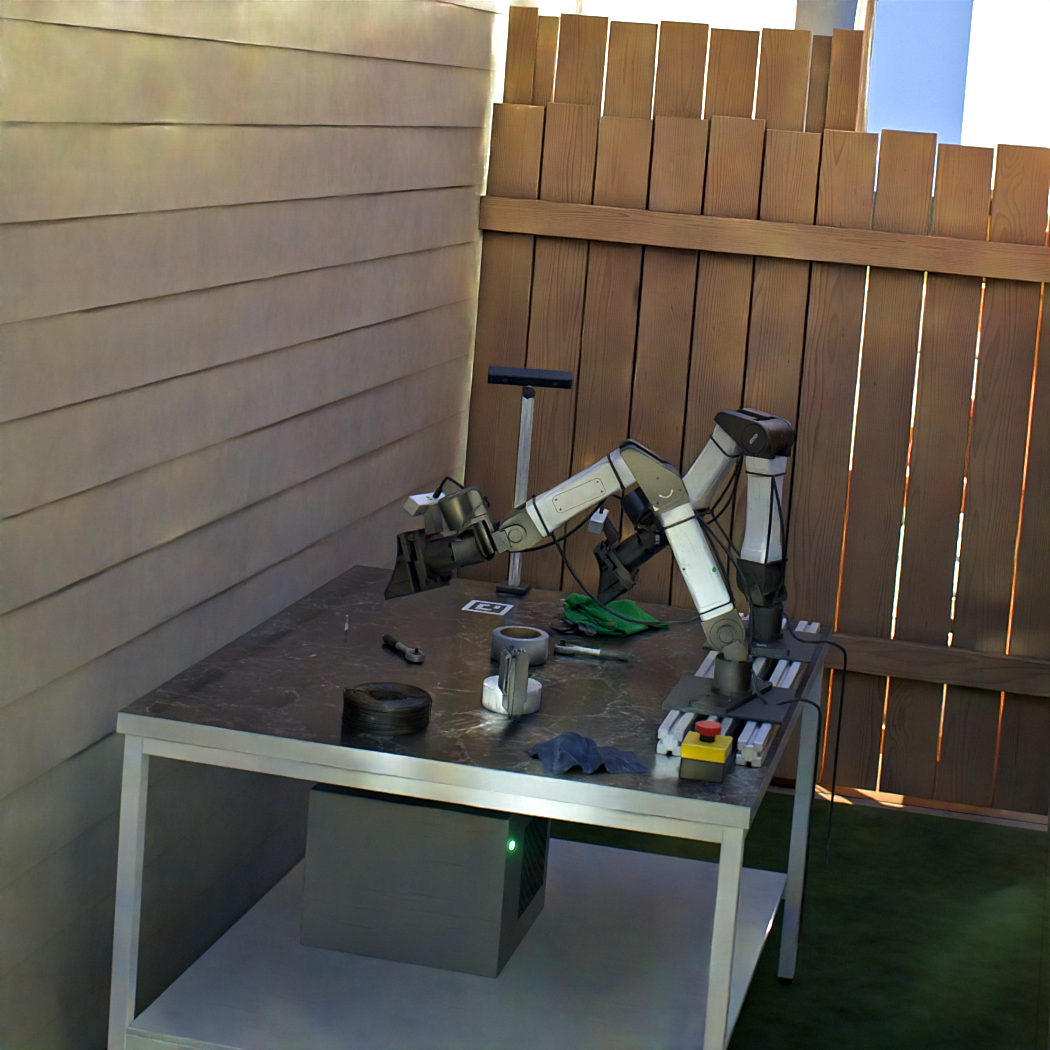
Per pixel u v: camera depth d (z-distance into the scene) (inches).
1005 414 203.56
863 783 208.13
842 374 207.03
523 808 121.25
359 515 185.41
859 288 206.32
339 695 133.27
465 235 209.84
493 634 144.55
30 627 126.70
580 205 210.86
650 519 155.53
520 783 120.81
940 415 205.00
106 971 141.19
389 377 190.20
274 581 166.76
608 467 131.51
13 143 119.50
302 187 164.56
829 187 206.60
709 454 150.71
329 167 170.27
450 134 202.40
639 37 212.42
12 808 126.37
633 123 210.82
